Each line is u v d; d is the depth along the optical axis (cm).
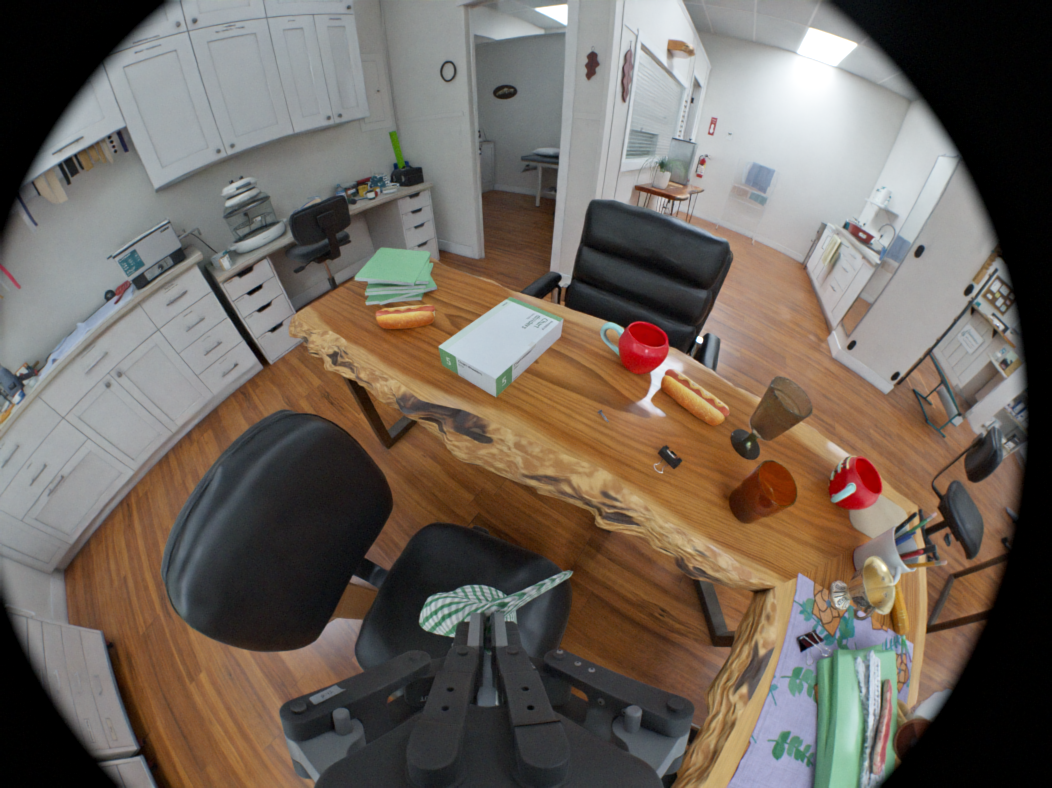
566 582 65.1
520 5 213.9
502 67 288.6
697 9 143.5
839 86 133.5
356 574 69.7
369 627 56.6
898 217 141.5
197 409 142.8
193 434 146.0
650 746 5.2
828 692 19.6
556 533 114.0
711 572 37.4
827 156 209.5
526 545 111.5
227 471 31.0
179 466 131.1
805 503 40.0
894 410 144.9
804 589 31.1
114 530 100.4
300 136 148.3
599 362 62.4
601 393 57.0
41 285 56.5
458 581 63.9
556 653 9.7
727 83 232.0
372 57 141.3
